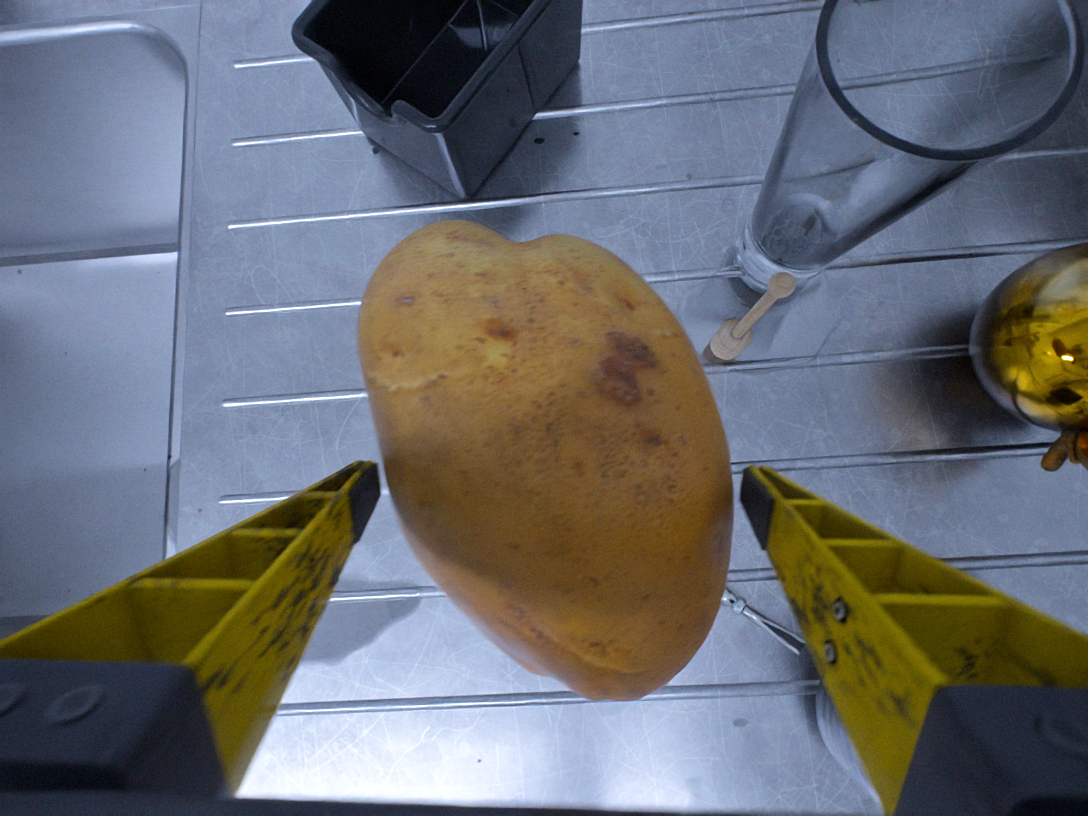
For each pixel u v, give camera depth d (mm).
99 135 573
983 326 325
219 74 437
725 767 336
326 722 354
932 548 348
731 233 390
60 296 800
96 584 729
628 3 425
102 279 801
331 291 401
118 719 59
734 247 388
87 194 672
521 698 346
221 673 71
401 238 405
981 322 327
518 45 334
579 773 340
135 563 730
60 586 731
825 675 89
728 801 333
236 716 75
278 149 423
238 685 75
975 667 81
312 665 360
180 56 444
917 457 355
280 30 440
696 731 340
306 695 357
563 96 415
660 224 394
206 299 406
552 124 412
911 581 91
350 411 386
